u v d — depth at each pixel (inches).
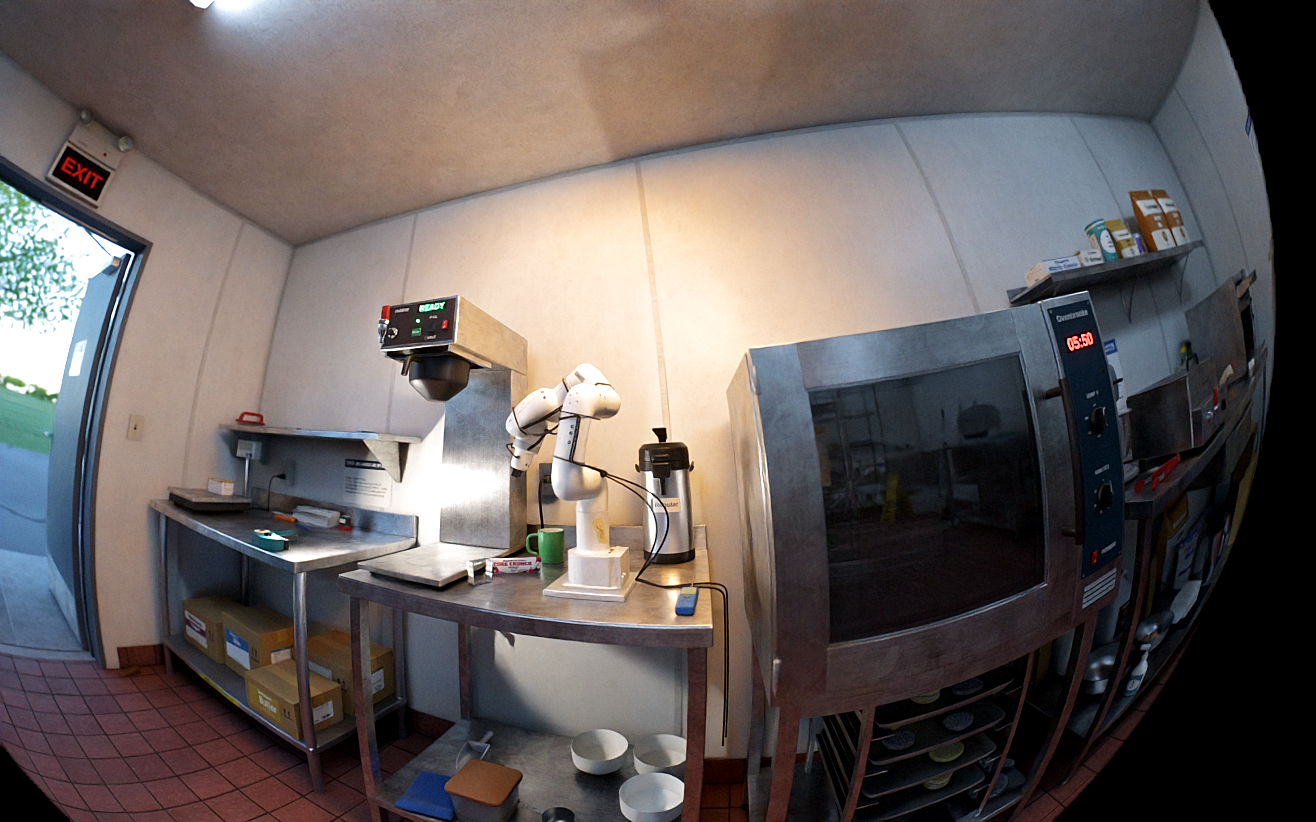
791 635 19.24
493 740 37.48
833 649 17.94
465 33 46.96
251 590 63.31
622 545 47.88
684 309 57.81
